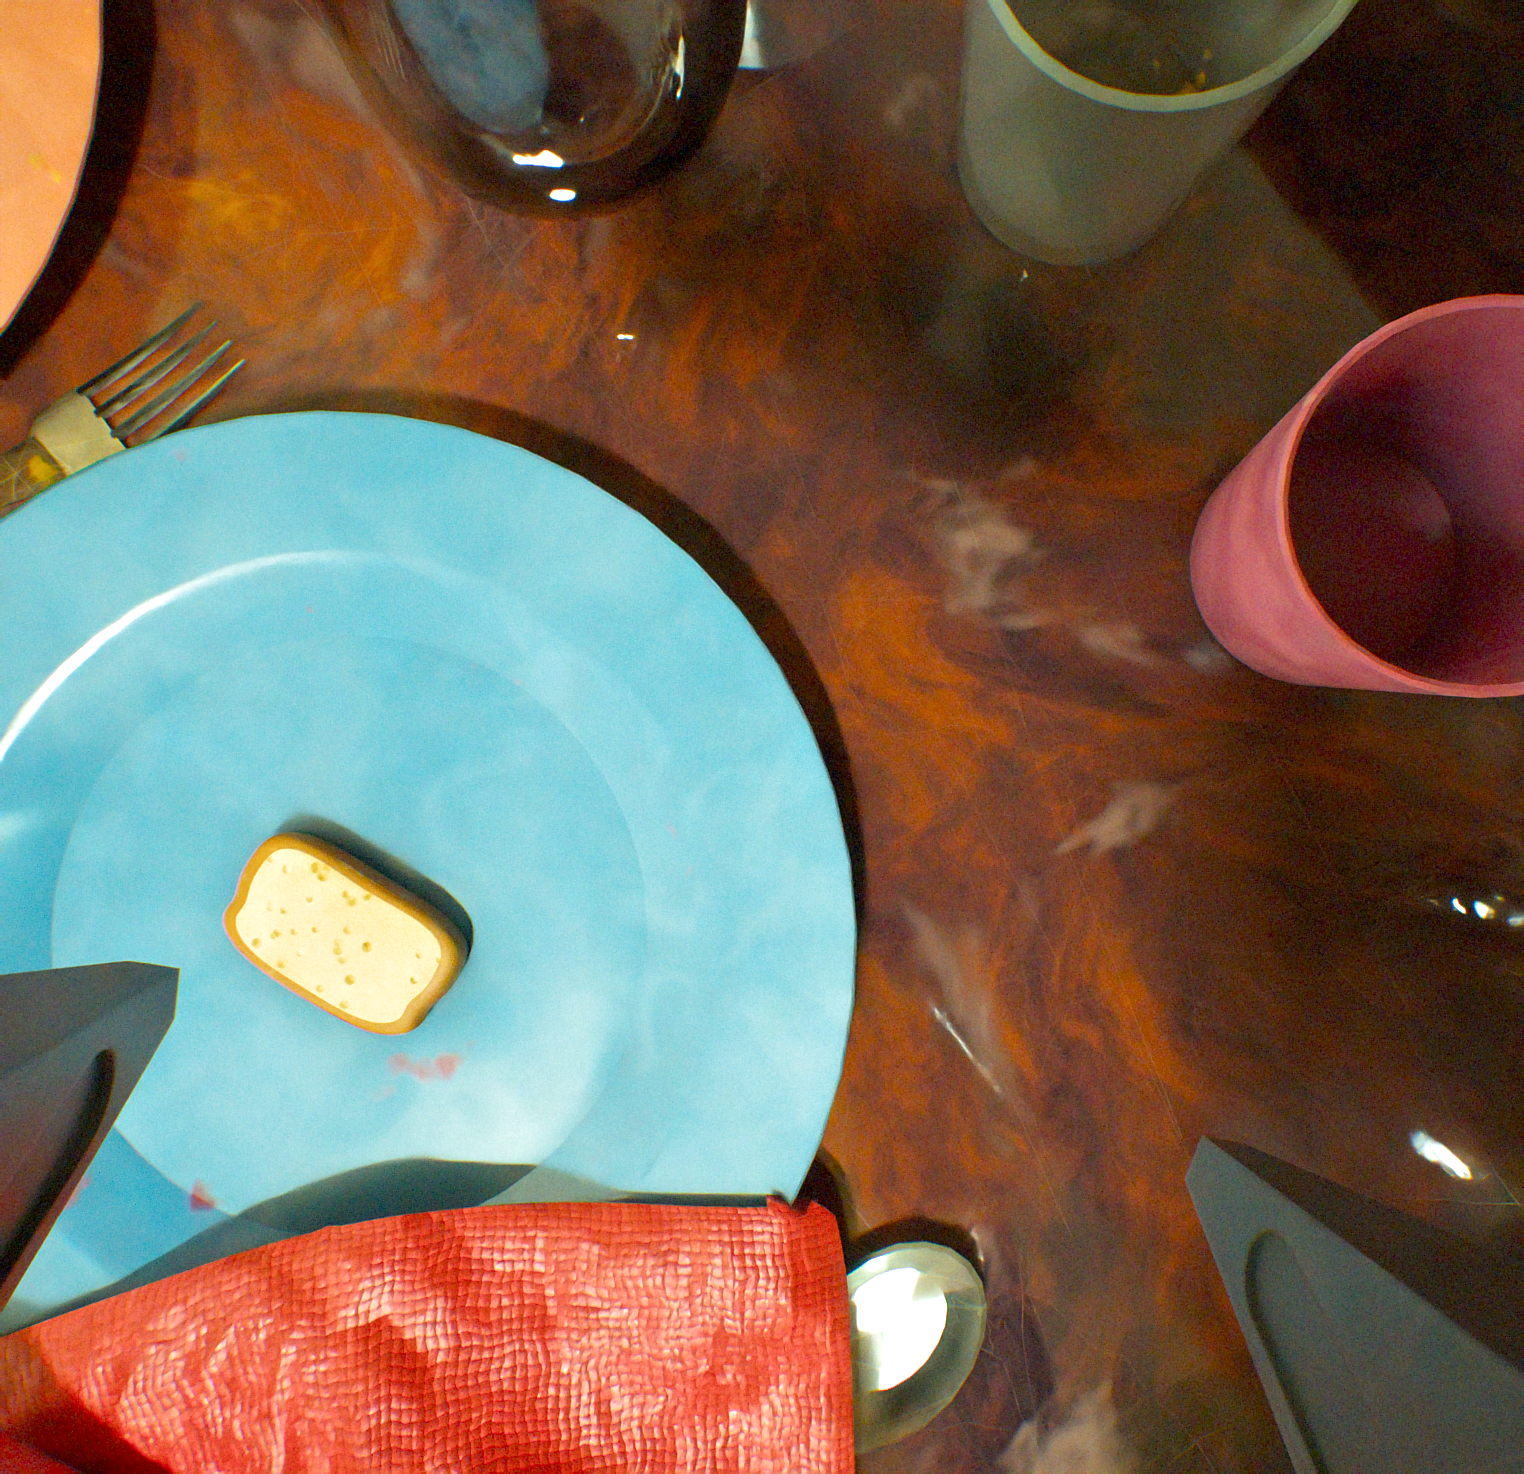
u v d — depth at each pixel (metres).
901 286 0.342
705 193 0.345
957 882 0.339
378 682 0.342
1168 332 0.339
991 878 0.339
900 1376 0.337
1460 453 0.309
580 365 0.346
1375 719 0.335
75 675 0.336
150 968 0.109
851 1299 0.338
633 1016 0.337
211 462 0.329
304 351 0.350
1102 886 0.338
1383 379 0.287
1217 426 0.338
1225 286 0.338
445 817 0.341
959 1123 0.339
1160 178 0.339
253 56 0.352
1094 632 0.339
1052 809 0.339
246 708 0.344
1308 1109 0.334
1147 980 0.337
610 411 0.346
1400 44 0.337
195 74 0.352
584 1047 0.338
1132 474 0.339
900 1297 0.338
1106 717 0.338
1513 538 0.303
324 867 0.330
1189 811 0.337
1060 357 0.340
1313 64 0.338
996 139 0.342
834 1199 0.340
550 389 0.347
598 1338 0.316
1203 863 0.336
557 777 0.340
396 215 0.349
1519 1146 0.332
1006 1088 0.338
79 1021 0.093
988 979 0.339
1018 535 0.340
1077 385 0.340
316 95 0.351
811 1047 0.320
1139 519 0.338
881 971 0.340
